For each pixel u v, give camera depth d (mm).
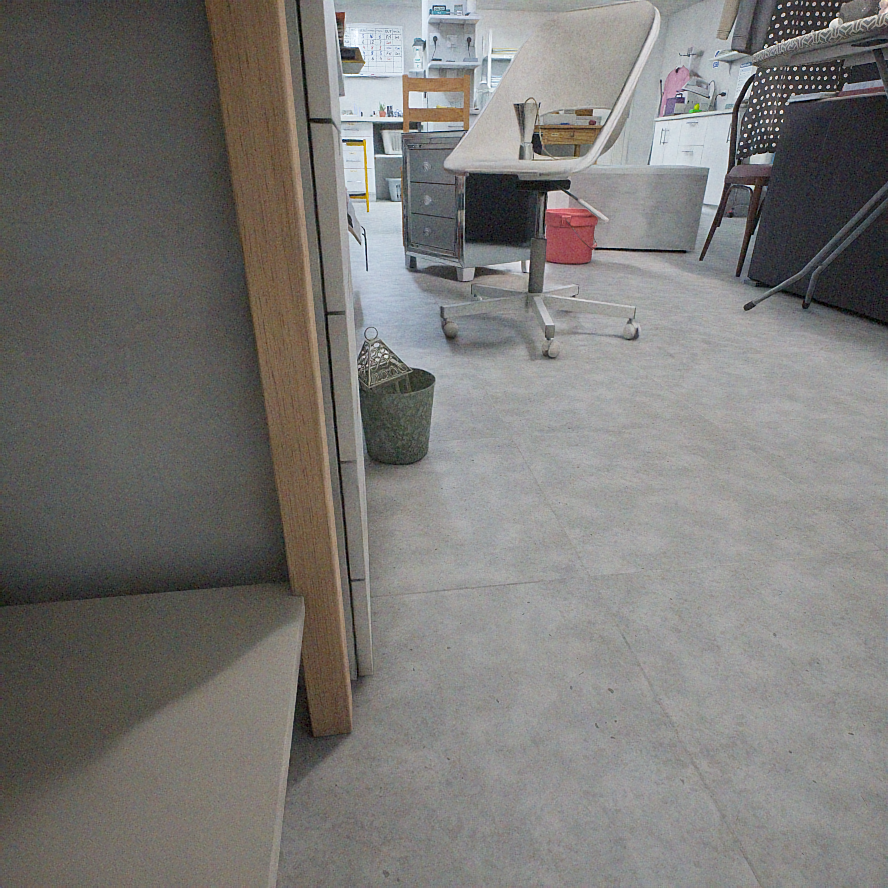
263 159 356
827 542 885
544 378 1531
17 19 360
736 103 2892
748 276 2657
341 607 540
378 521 933
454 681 650
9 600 540
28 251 417
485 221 2612
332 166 421
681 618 739
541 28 1838
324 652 538
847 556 855
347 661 580
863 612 750
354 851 491
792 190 2350
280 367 414
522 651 689
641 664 672
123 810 340
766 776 551
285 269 386
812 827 510
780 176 2412
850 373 1573
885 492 1017
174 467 505
